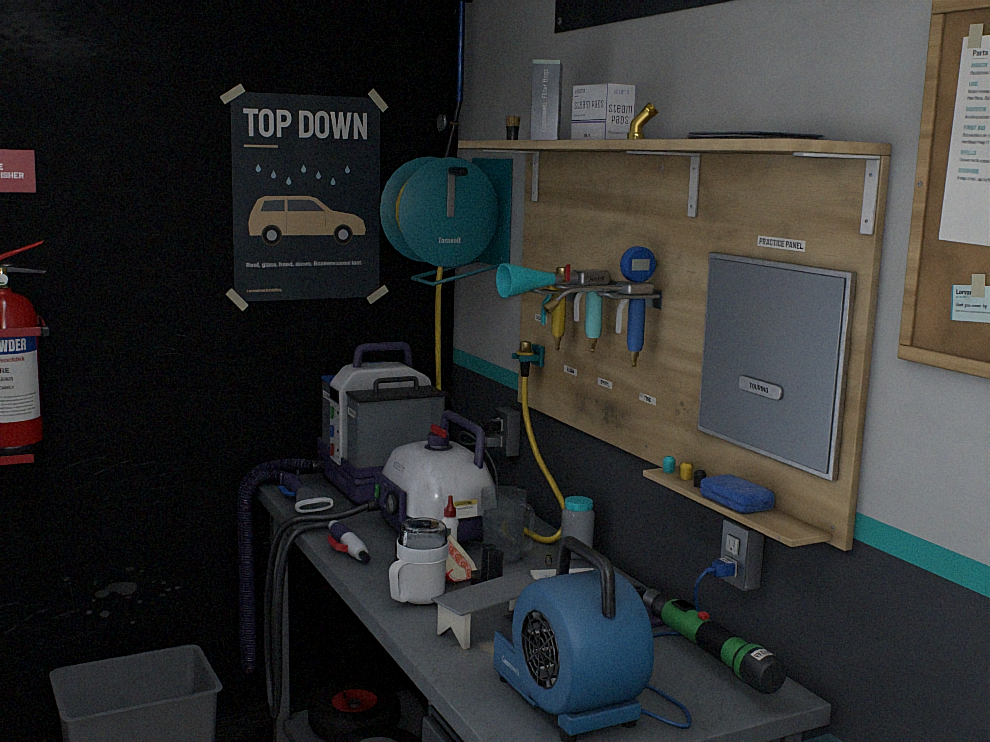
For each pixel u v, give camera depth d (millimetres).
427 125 2956
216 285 2782
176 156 2678
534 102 2279
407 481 2425
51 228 2580
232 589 2958
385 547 2434
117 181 2627
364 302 2972
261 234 2808
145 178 2655
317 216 2865
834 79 1703
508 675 1788
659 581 2234
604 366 2345
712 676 1860
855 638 1735
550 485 2550
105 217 2630
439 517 2387
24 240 2559
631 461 2303
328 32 2788
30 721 2778
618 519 2364
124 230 2656
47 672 2774
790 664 1881
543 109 2280
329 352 2954
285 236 2838
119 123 2604
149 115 2631
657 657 1927
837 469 1722
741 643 1762
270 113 2760
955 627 1552
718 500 1876
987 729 1510
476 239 2762
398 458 2498
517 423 2755
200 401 2821
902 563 1636
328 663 3131
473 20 2868
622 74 2245
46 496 2692
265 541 2974
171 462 2817
